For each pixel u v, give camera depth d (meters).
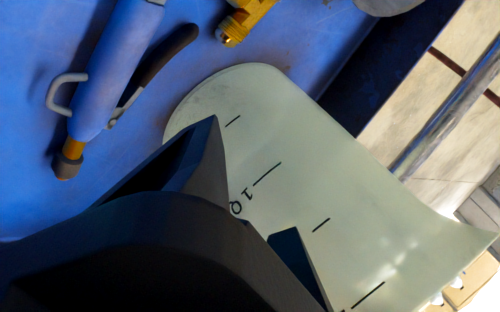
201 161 0.075
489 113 4.095
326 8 0.310
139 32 0.206
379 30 0.355
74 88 0.235
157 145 0.313
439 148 3.792
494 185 7.125
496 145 5.588
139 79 0.244
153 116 0.289
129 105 0.248
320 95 0.389
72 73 0.211
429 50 0.865
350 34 0.350
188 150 0.087
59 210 0.298
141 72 0.244
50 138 0.249
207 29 0.262
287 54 0.323
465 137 4.125
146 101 0.276
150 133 0.299
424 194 4.755
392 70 0.345
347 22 0.336
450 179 5.105
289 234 0.138
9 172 0.246
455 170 4.921
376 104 0.353
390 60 0.347
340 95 0.376
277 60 0.322
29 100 0.221
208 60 0.282
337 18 0.326
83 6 0.202
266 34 0.295
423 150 0.386
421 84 2.550
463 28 2.356
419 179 4.125
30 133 0.237
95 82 0.217
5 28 0.184
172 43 0.242
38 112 0.230
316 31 0.323
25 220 0.283
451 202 6.439
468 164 5.188
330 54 0.355
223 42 0.257
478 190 7.193
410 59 0.335
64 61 0.218
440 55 0.850
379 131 2.670
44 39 0.202
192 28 0.242
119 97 0.233
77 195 0.299
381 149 2.911
